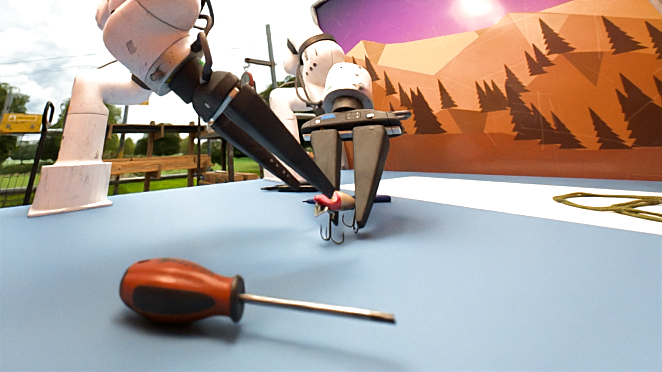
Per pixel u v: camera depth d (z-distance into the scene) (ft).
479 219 0.913
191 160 8.771
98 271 0.640
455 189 1.504
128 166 7.751
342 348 0.358
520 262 0.582
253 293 0.507
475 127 2.196
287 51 2.231
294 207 1.242
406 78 2.757
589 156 1.675
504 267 0.562
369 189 0.848
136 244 0.824
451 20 2.479
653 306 0.413
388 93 2.902
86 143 1.607
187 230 0.950
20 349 0.386
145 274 0.455
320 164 1.027
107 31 0.859
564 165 1.757
